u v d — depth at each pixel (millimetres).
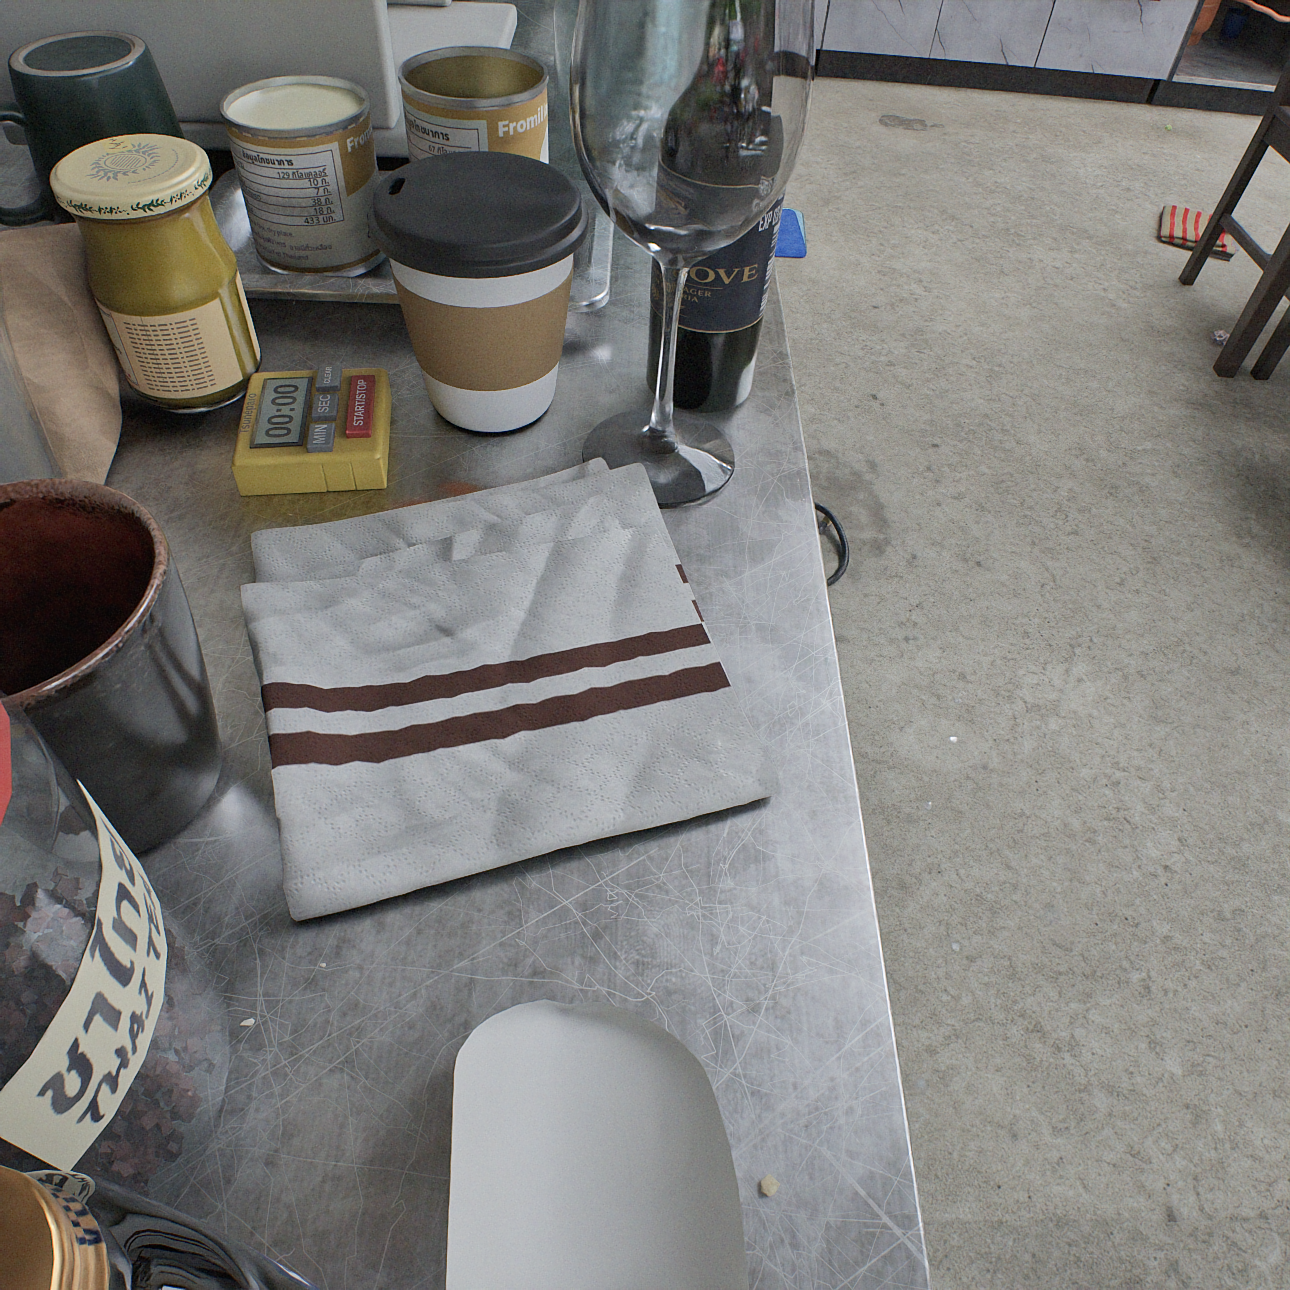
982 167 2760
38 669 310
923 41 3005
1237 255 2514
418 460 434
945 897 1274
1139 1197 1048
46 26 539
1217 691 1530
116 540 285
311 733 324
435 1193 248
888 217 2515
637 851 315
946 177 2699
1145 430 1974
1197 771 1427
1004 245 2456
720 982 289
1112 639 1590
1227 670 1560
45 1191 123
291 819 303
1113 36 2980
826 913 305
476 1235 224
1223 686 1538
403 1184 249
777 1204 251
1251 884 1309
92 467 408
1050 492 1825
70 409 400
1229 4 3405
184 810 301
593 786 319
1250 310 2011
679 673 357
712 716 345
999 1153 1072
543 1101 257
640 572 390
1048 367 2102
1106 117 3086
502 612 372
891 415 1952
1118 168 2825
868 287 2275
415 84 486
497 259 368
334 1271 235
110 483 414
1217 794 1402
